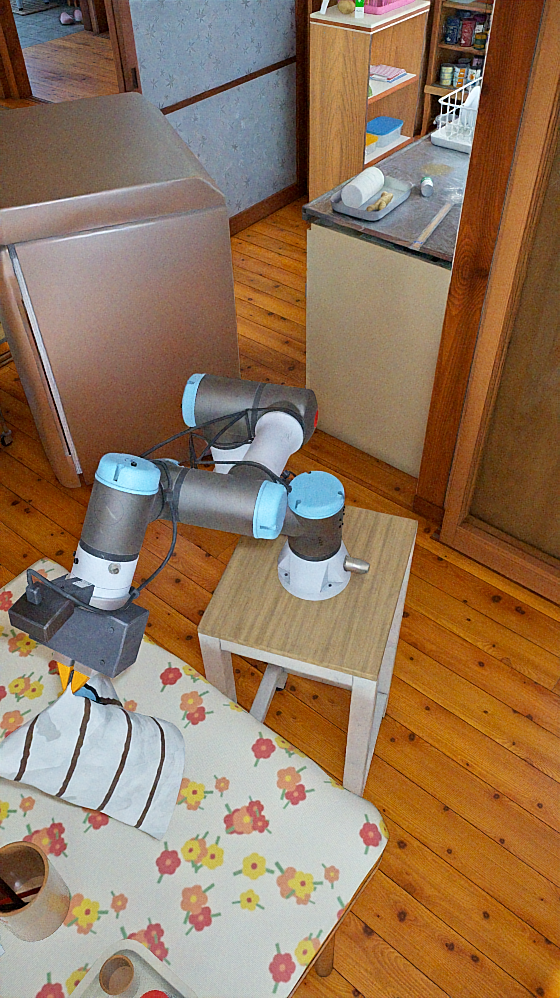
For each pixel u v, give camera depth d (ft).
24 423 8.916
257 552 4.323
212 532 7.598
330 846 3.205
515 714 6.097
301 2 11.040
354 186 6.704
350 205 6.850
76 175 6.203
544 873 5.240
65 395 7.093
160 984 2.870
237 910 3.055
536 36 4.466
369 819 3.279
